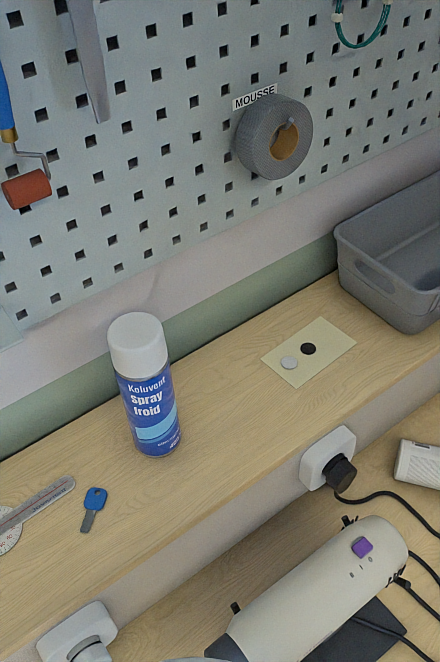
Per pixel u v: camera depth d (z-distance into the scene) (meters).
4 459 0.752
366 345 0.818
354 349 0.814
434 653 0.699
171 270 0.733
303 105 0.607
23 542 0.647
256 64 0.597
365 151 0.796
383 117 0.772
